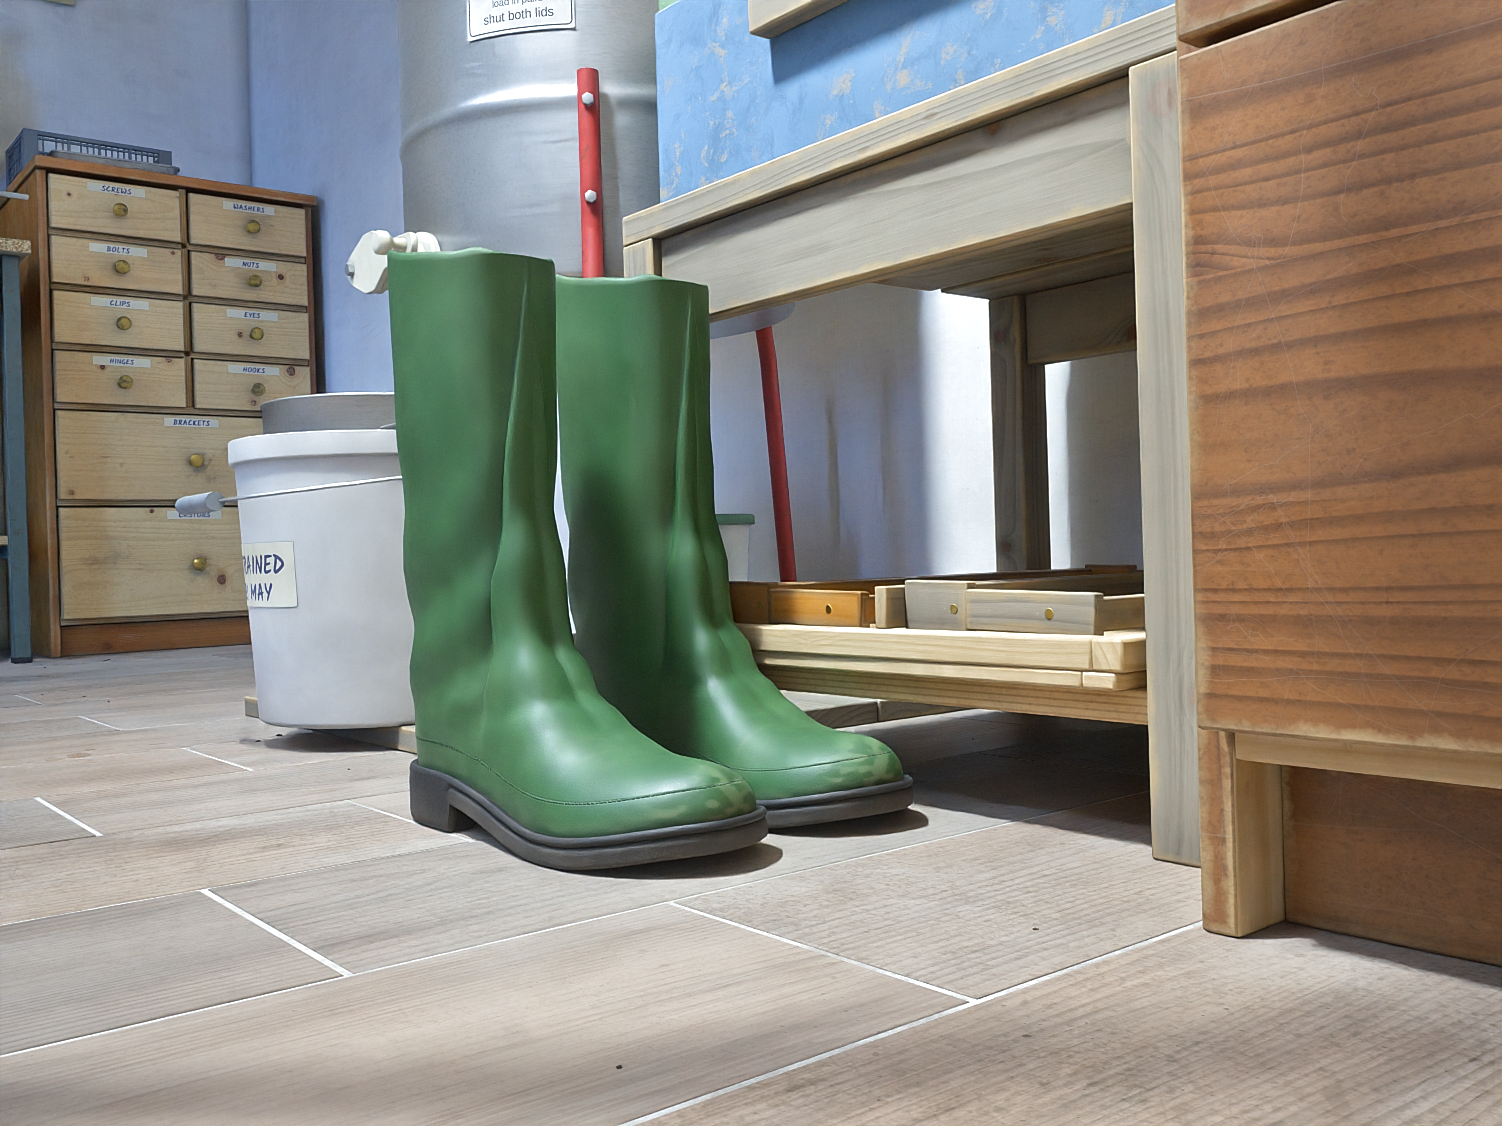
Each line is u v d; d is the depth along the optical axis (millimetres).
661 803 695
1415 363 474
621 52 1254
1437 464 469
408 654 1184
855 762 786
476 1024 481
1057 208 745
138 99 3209
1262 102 517
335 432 1156
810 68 938
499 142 1262
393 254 852
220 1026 487
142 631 2782
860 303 1663
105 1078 440
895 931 581
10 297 2523
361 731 1251
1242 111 524
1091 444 1398
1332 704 501
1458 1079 407
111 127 3170
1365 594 491
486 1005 501
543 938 587
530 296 817
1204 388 540
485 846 780
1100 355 1272
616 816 699
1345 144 492
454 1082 428
